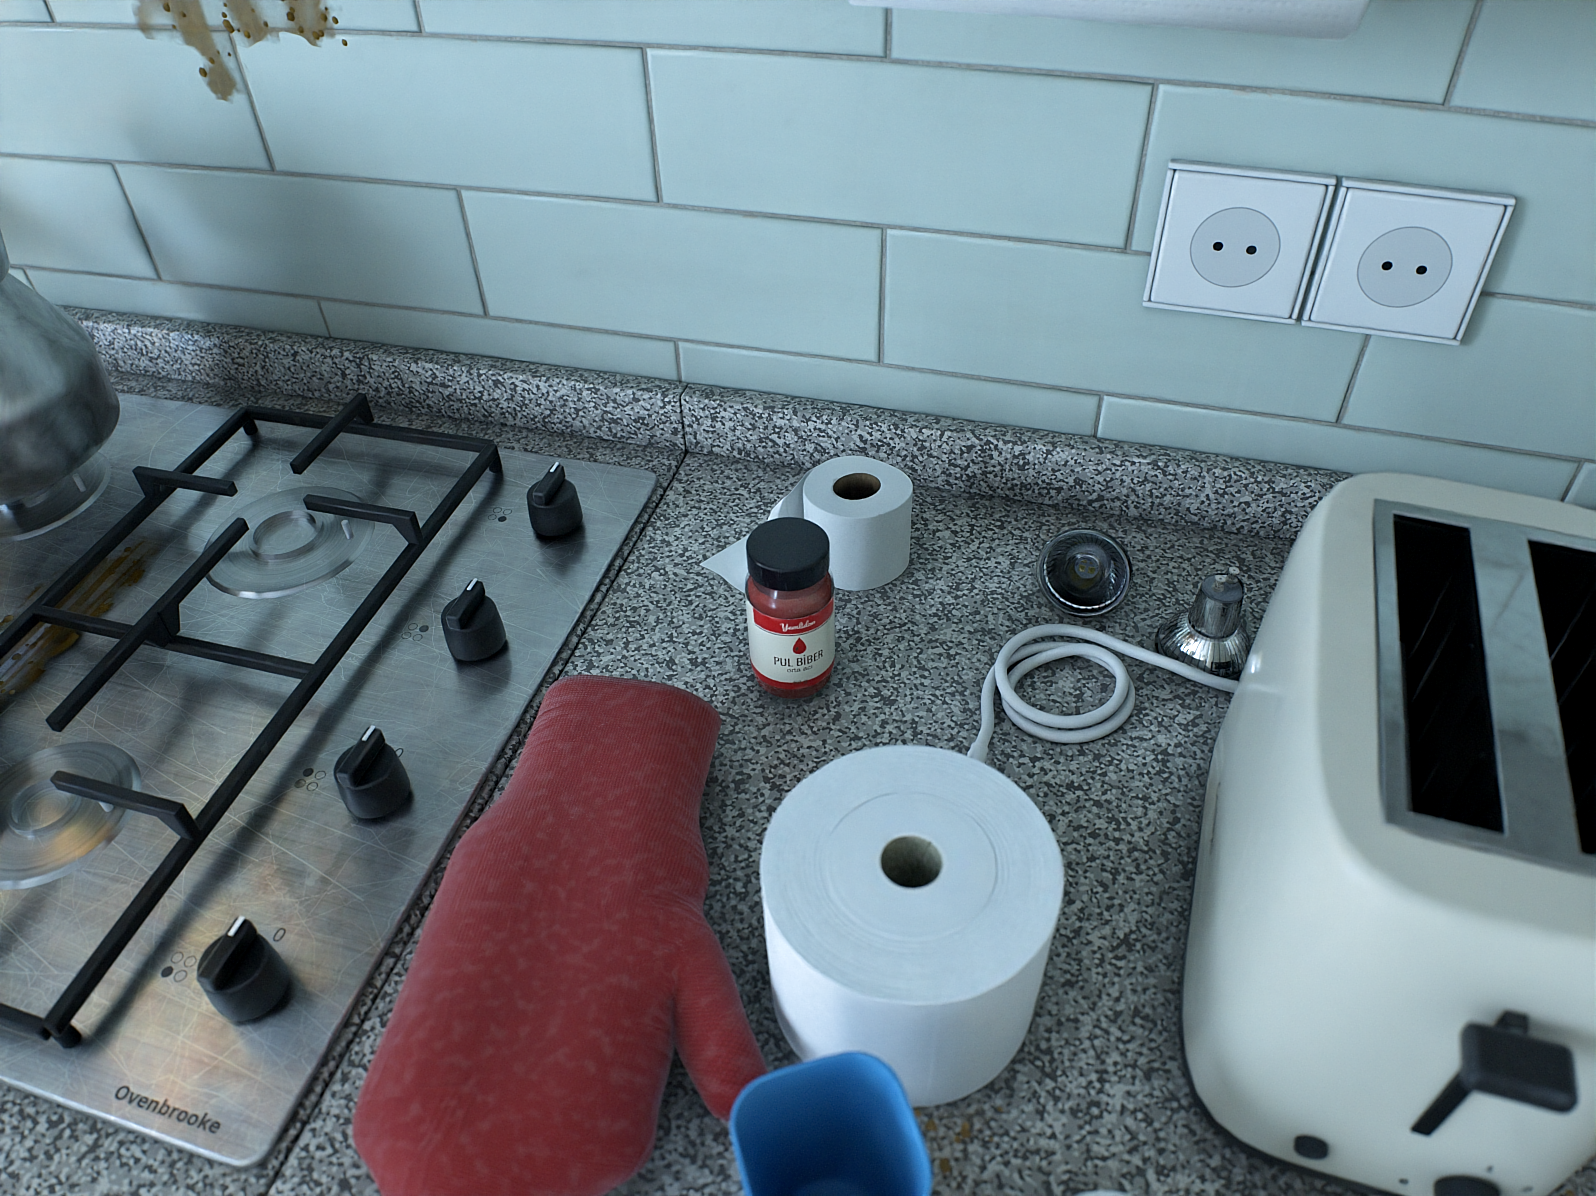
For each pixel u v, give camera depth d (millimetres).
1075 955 546
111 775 628
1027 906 456
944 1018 437
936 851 479
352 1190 472
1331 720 405
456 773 629
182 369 941
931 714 660
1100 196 662
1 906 570
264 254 861
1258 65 591
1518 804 374
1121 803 611
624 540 777
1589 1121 377
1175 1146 478
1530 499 494
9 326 721
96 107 809
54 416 744
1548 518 484
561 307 821
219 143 802
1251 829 441
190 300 915
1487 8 543
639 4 658
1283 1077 422
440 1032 465
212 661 697
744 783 627
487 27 691
